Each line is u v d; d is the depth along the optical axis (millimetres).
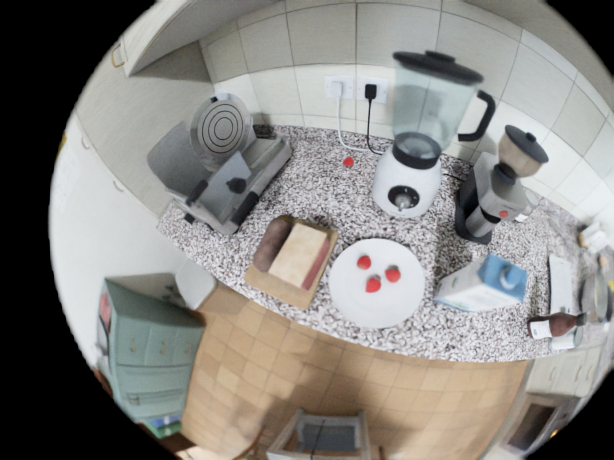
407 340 311
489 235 412
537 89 203
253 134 521
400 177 359
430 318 332
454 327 316
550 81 154
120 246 486
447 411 664
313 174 544
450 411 658
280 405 737
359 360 958
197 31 159
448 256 404
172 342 613
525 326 284
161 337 533
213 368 821
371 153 593
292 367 917
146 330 434
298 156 592
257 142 542
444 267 390
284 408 726
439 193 504
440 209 474
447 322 324
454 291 267
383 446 526
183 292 734
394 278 352
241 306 1099
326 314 344
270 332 1042
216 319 1048
